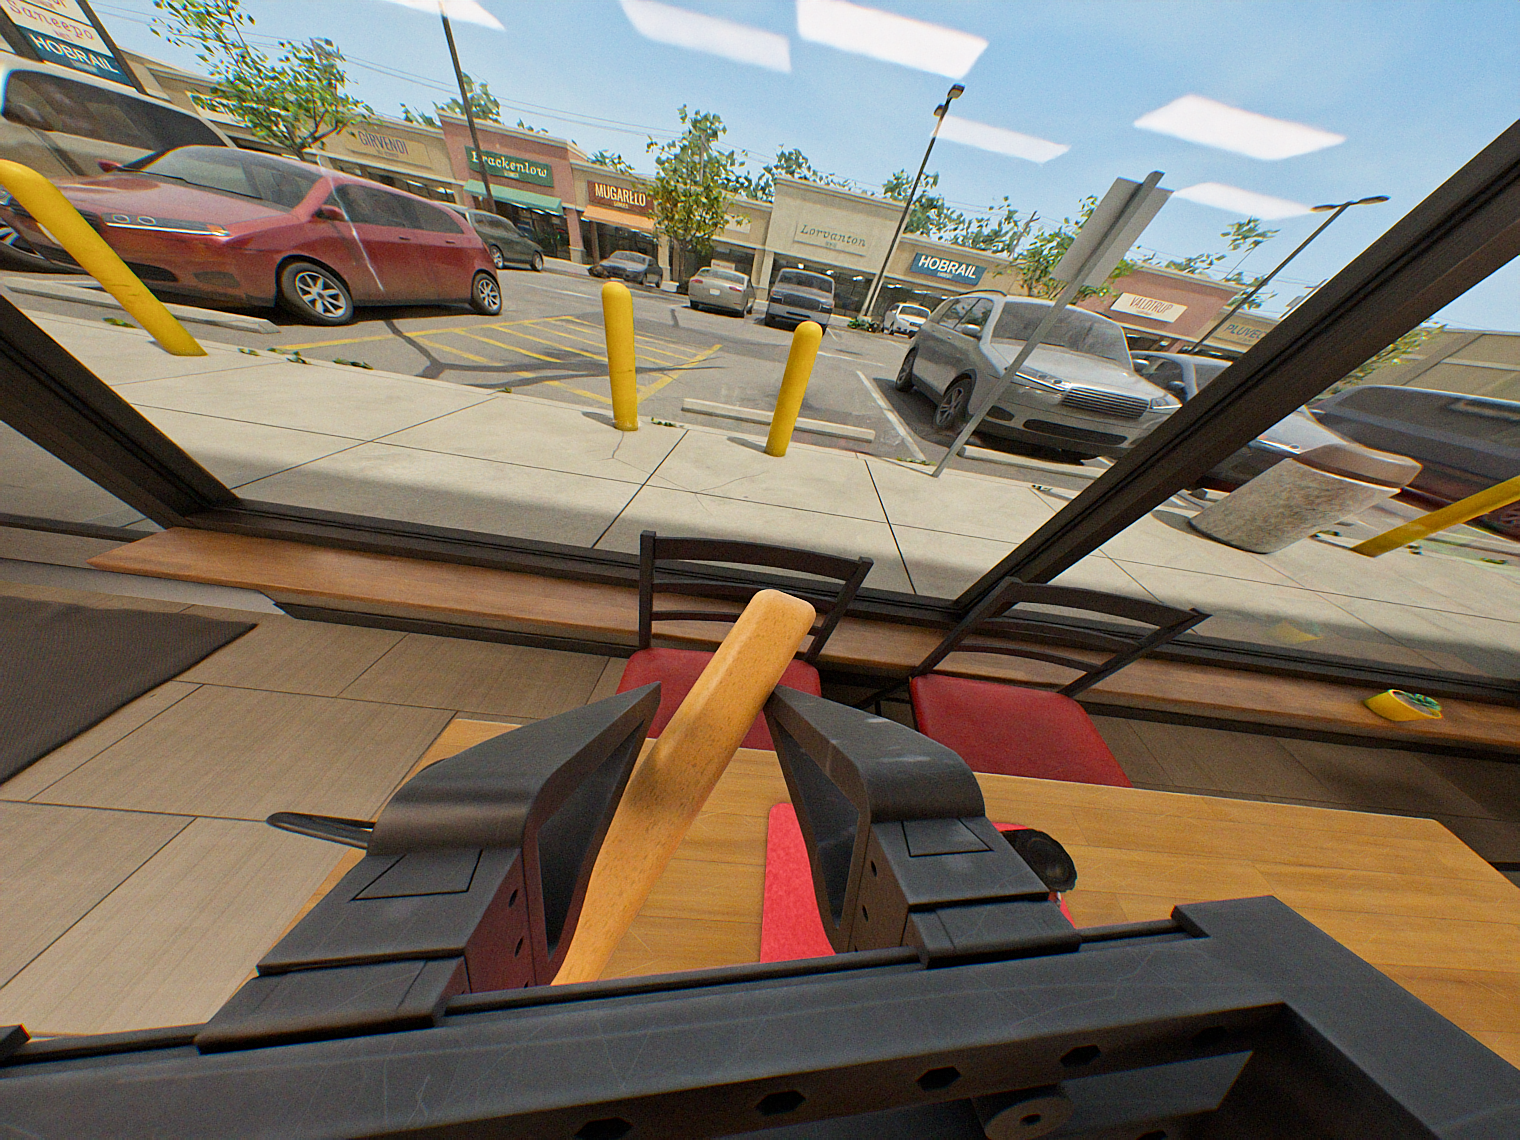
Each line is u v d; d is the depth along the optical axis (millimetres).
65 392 654
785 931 297
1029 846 206
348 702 982
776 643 114
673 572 949
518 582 889
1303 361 477
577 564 921
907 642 945
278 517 874
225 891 689
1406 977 343
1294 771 1310
